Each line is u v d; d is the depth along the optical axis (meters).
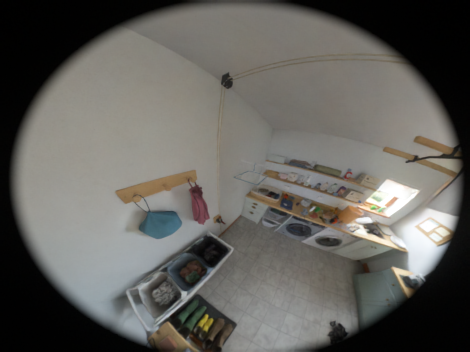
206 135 0.427
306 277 0.639
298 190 1.491
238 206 1.483
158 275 0.341
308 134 1.028
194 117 0.321
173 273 0.414
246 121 0.644
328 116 0.445
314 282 0.542
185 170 0.423
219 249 0.741
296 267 0.818
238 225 1.689
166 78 0.144
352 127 0.445
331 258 0.831
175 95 0.206
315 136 0.984
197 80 0.216
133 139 0.190
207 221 0.823
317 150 1.054
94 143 0.106
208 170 0.564
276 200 1.277
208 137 0.444
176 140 0.317
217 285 0.604
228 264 0.910
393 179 0.473
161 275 0.369
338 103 0.263
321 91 0.229
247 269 0.847
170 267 0.439
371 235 0.534
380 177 0.595
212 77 0.244
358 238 0.621
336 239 0.802
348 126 0.461
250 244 1.274
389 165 0.479
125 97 0.107
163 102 0.195
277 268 0.842
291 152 1.303
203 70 0.196
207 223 0.840
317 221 0.940
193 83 0.216
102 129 0.108
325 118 0.493
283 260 0.960
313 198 1.364
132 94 0.115
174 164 0.360
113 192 0.185
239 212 1.744
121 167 0.191
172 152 0.328
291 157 1.339
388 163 0.482
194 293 0.465
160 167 0.311
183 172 0.412
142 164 0.247
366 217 0.745
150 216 0.272
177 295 0.282
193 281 0.412
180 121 0.285
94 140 0.103
